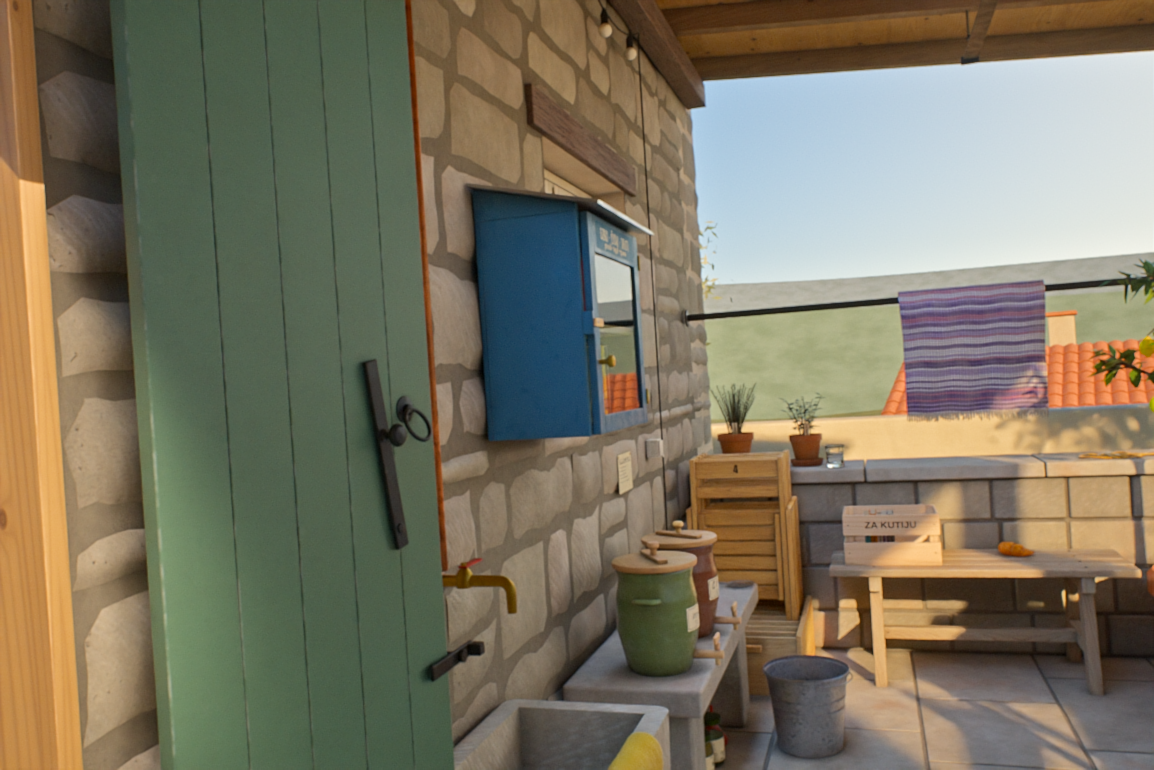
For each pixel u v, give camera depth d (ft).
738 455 13.148
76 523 3.314
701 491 12.550
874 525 11.892
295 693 3.792
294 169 3.960
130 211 3.254
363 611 4.204
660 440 11.423
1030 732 9.929
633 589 7.928
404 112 4.709
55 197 3.313
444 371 6.250
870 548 11.914
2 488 3.169
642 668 7.950
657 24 11.980
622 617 8.020
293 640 3.798
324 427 4.039
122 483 3.488
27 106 3.158
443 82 6.513
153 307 3.273
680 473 13.415
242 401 3.622
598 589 9.316
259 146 3.782
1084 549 12.053
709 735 9.173
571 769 6.360
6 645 3.181
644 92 12.521
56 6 3.335
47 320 3.183
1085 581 10.963
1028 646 12.456
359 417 4.255
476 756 5.780
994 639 11.801
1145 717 10.132
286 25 3.965
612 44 11.210
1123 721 10.062
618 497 10.239
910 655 12.826
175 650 3.276
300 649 3.832
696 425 14.759
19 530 3.150
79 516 3.329
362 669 4.177
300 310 3.944
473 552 6.519
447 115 6.544
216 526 3.472
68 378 3.319
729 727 10.613
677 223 14.418
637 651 7.932
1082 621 11.108
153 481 3.247
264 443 3.715
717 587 9.121
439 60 6.472
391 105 4.612
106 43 3.549
